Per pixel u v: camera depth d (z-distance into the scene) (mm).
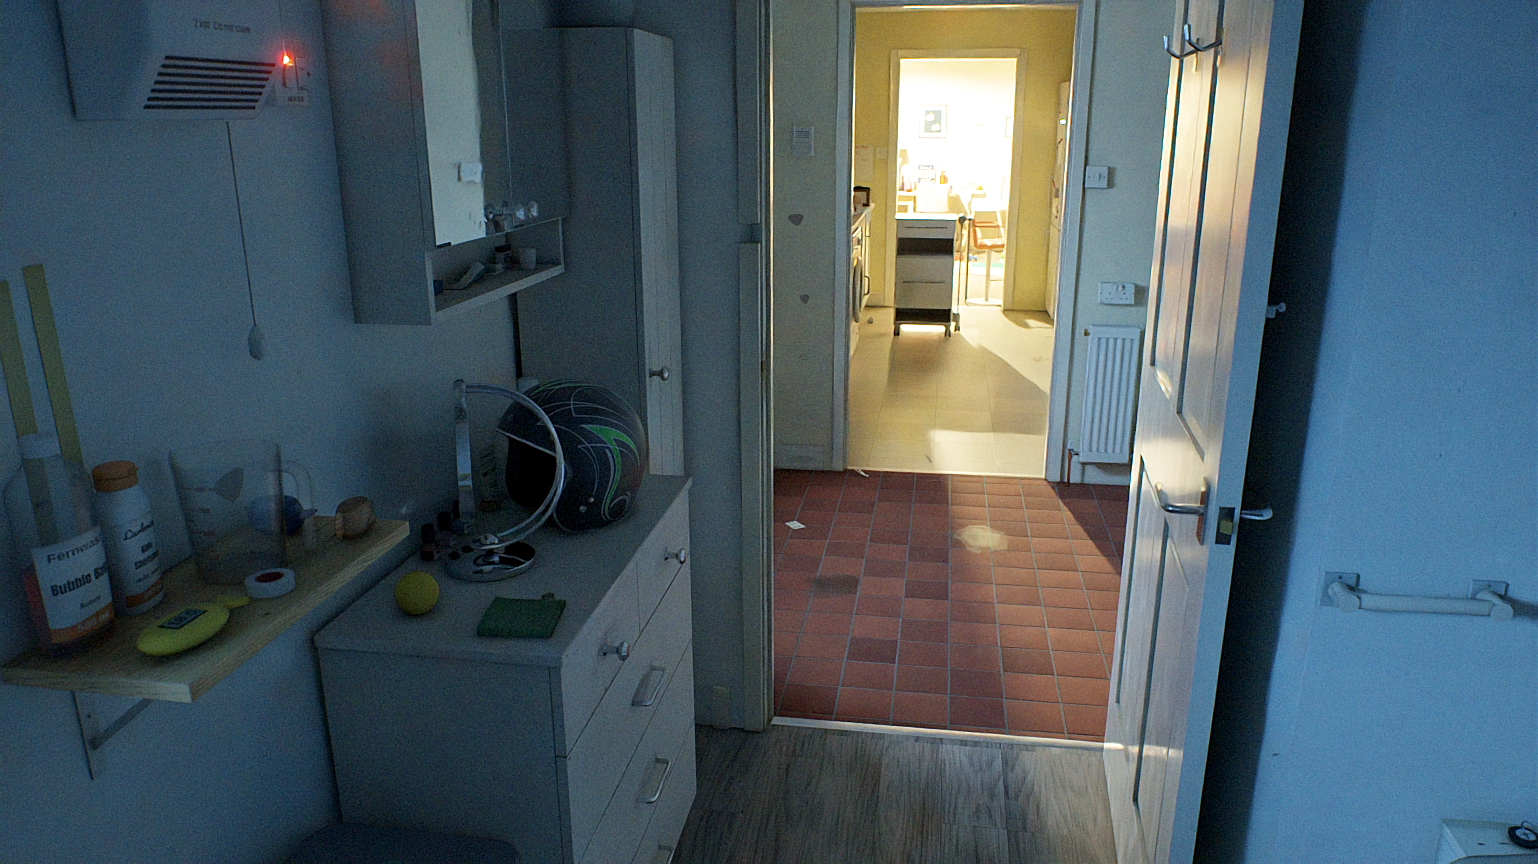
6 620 1047
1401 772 1594
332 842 1525
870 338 7876
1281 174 1419
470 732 1567
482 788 1593
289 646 1525
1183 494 1813
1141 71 4263
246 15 1207
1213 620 1610
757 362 2550
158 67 1091
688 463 2667
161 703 1270
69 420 1115
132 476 1128
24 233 1049
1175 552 1903
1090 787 2599
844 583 3746
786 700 2994
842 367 4782
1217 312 1640
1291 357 1693
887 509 4451
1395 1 1338
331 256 1589
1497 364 1411
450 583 1729
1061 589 3696
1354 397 1452
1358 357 1436
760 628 2749
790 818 2487
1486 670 1530
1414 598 1475
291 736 1538
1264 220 1439
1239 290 1474
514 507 2067
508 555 1789
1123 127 4333
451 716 1564
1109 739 2602
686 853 2368
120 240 1175
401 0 1509
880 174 8905
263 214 1425
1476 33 1306
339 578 1261
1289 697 1630
